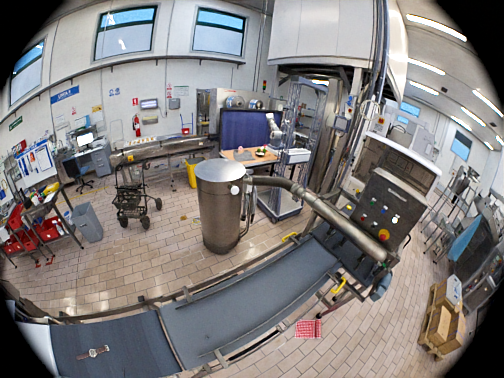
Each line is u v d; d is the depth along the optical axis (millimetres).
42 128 1314
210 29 2739
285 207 2368
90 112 2243
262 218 2369
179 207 2379
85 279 1022
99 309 840
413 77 3125
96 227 1478
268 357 868
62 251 1119
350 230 725
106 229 1722
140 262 1478
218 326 485
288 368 766
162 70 2829
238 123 2408
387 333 835
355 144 1985
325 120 2512
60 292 683
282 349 932
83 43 1009
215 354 368
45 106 1124
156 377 234
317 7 1415
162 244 1759
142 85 2767
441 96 2535
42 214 750
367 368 570
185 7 1908
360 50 1393
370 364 597
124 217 1685
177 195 2628
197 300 551
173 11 1851
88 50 1253
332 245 902
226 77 3863
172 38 2400
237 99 2485
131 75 2441
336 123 2233
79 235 1463
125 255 1492
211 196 1264
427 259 1593
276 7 2047
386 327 904
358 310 1184
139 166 3424
